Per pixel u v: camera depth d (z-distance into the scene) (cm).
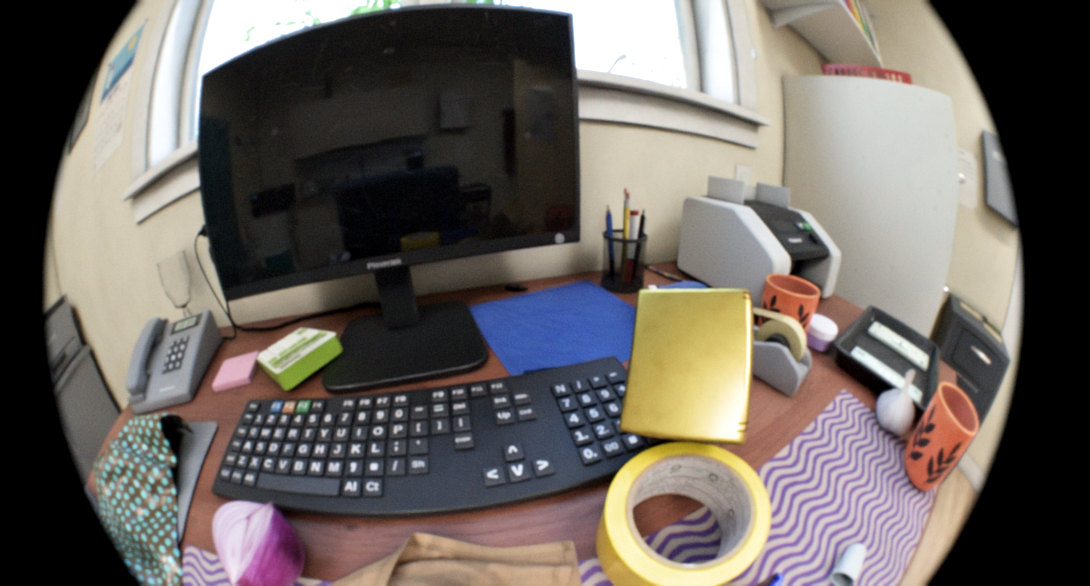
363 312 49.4
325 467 19.0
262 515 11.3
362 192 30.4
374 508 16.7
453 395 27.4
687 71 63.7
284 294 47.3
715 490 15.9
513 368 34.8
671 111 53.8
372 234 32.6
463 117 31.1
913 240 30.9
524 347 38.7
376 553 14.1
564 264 61.8
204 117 17.7
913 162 25.2
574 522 17.5
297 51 20.5
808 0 30.7
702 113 55.6
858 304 51.4
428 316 44.9
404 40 25.0
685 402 16.0
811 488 14.5
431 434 23.6
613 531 12.8
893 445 12.7
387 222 32.7
